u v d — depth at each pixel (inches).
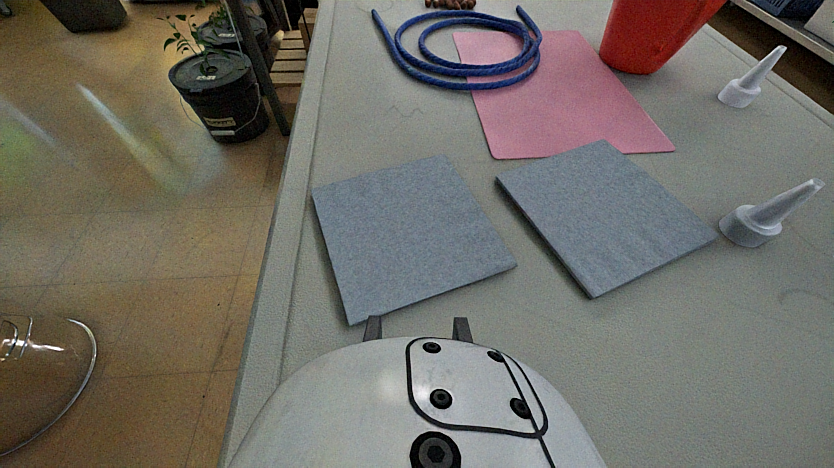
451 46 16.46
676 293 8.62
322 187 10.34
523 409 2.03
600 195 10.30
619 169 10.98
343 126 12.52
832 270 9.12
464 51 16.05
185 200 47.85
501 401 2.06
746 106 13.78
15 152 53.22
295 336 7.79
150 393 32.88
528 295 8.52
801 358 7.69
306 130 12.34
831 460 6.52
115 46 74.35
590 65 15.46
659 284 8.77
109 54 72.20
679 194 10.73
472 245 9.14
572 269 8.75
